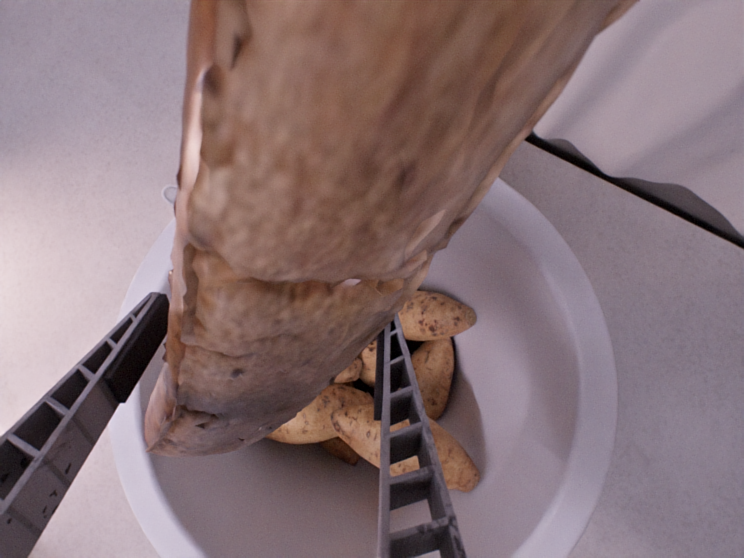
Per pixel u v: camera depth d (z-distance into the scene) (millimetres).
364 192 55
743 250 470
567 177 496
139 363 112
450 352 403
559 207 493
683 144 403
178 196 64
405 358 103
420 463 93
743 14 270
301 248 63
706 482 448
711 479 448
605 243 484
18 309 538
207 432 132
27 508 79
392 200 58
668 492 450
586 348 225
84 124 559
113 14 573
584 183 494
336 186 54
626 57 351
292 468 354
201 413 120
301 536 289
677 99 352
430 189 58
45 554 501
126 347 107
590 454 219
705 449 452
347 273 73
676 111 361
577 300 228
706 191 467
